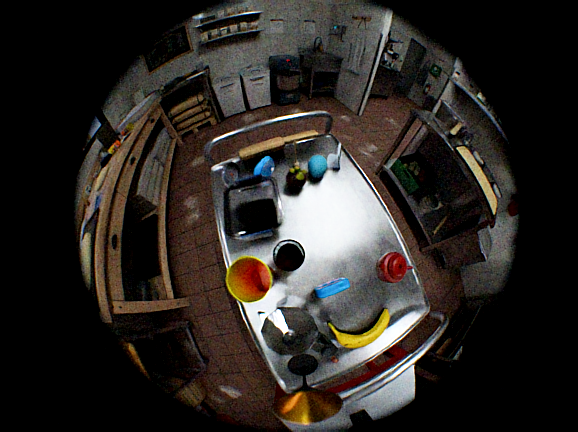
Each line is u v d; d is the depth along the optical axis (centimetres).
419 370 46.6
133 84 70.2
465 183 84.8
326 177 45.6
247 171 46.1
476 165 52.9
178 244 115.7
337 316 29.7
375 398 15.7
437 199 102.5
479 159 53.4
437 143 103.5
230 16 59.1
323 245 37.0
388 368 21.8
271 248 36.5
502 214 42.2
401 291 31.4
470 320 58.8
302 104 214.2
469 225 78.5
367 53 112.5
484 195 42.5
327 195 43.0
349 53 132.0
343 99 216.8
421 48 131.3
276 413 8.2
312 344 17.0
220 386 59.5
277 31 117.6
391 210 135.2
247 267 29.4
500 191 42.1
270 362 24.1
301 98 225.4
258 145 42.6
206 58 119.6
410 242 121.2
